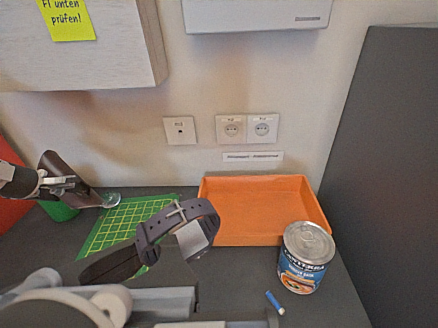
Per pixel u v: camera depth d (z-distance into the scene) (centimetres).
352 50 42.9
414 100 30.1
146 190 65.4
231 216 54.7
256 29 36.1
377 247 38.7
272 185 60.8
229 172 63.1
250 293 39.4
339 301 37.7
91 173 64.8
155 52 38.3
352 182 46.6
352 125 46.1
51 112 52.8
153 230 14.5
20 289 8.8
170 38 42.4
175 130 54.0
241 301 38.3
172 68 45.9
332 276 41.3
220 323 8.4
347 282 40.3
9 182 31.7
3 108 52.5
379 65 37.2
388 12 39.0
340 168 51.8
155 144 57.8
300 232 37.4
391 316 35.4
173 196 62.1
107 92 49.4
